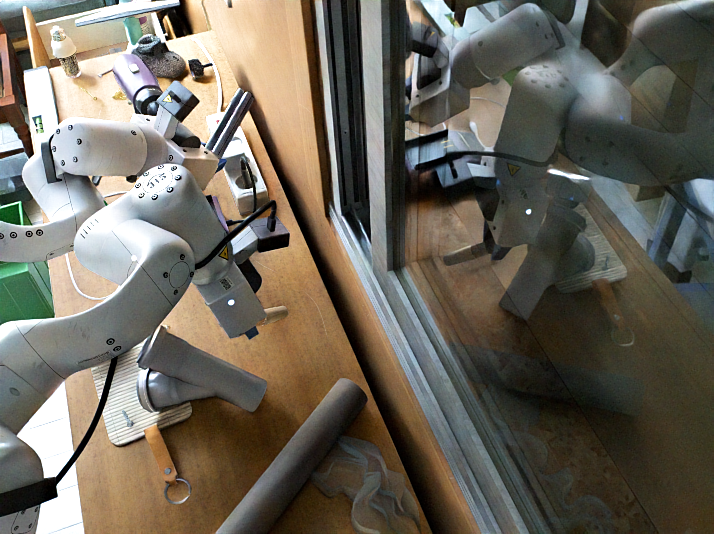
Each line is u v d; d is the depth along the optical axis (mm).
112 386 1139
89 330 755
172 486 1037
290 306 1223
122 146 1015
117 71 1330
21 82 2519
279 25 1123
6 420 738
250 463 1053
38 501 708
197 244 886
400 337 945
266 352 1169
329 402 1051
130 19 2101
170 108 1073
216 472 1047
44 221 1372
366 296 1062
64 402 2015
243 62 1647
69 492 1853
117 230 814
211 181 1419
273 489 974
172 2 2083
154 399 1068
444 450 885
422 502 1155
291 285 1251
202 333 1198
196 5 2316
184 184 844
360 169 1042
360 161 1028
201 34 1730
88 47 2509
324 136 1048
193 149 1123
